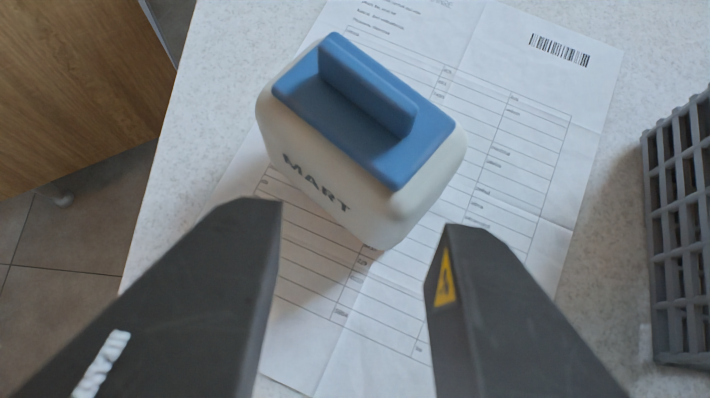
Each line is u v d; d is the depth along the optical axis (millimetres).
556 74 249
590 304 209
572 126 238
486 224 218
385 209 155
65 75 772
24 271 1064
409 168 150
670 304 190
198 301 82
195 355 74
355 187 157
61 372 69
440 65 246
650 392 198
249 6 252
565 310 207
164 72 881
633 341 205
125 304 80
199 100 231
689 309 179
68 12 675
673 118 209
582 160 232
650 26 265
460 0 261
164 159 219
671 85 252
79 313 1041
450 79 243
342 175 158
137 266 202
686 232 188
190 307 81
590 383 82
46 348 1013
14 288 1050
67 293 1054
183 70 236
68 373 69
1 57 685
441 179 163
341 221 196
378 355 195
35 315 1034
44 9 652
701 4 273
